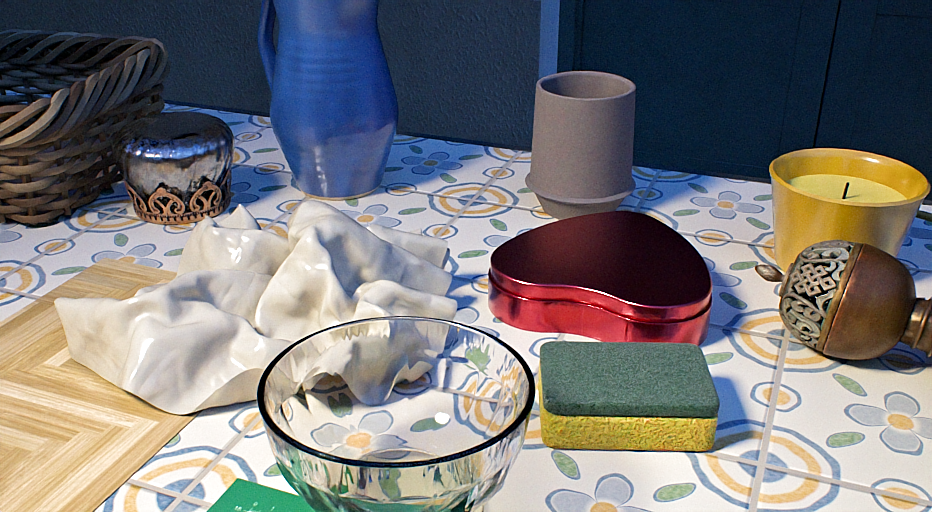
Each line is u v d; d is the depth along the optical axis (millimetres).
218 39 2843
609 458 518
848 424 543
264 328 596
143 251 748
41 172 769
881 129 2437
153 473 511
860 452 521
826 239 657
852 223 642
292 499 488
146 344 558
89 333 583
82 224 794
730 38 2480
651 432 515
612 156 755
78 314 587
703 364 542
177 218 788
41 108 742
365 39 776
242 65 2852
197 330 567
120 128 849
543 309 626
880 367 595
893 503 485
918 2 2275
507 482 502
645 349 556
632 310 599
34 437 538
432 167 901
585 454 522
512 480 503
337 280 582
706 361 602
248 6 2753
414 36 2593
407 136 979
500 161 914
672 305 593
